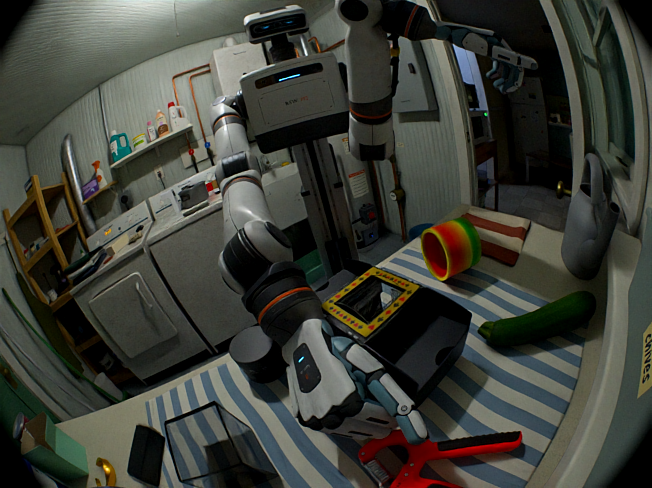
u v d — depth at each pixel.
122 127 1.264
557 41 0.177
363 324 0.223
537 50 1.849
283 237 0.260
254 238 0.231
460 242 0.325
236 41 1.420
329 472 0.155
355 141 0.467
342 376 0.149
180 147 1.623
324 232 1.033
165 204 1.536
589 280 0.215
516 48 2.144
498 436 0.116
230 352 0.275
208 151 1.703
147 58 1.128
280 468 0.164
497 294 0.299
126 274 1.021
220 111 0.587
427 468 0.132
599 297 0.177
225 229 0.299
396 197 1.956
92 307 0.880
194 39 1.263
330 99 0.616
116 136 1.167
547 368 0.160
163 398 0.255
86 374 0.887
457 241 0.326
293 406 0.169
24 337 0.366
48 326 0.652
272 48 0.572
